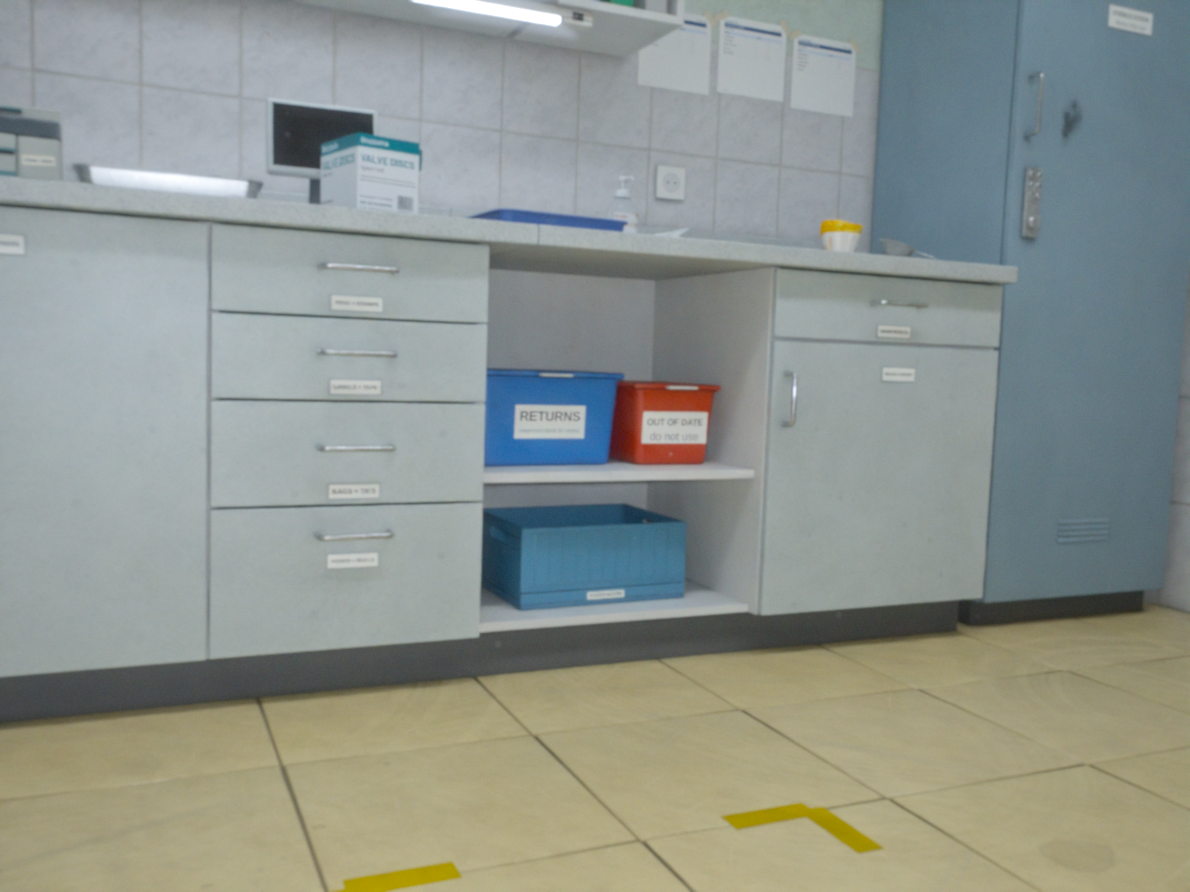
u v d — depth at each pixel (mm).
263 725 1811
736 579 2381
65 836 1384
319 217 1802
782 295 2241
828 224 2610
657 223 2755
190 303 1768
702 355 2521
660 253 2071
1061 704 2079
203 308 1777
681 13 2394
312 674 1987
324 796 1532
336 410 1882
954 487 2482
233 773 1604
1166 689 2206
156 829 1411
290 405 1849
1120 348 2743
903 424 2404
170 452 1776
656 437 2315
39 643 1722
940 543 2480
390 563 1947
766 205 2884
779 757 1746
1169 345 2816
